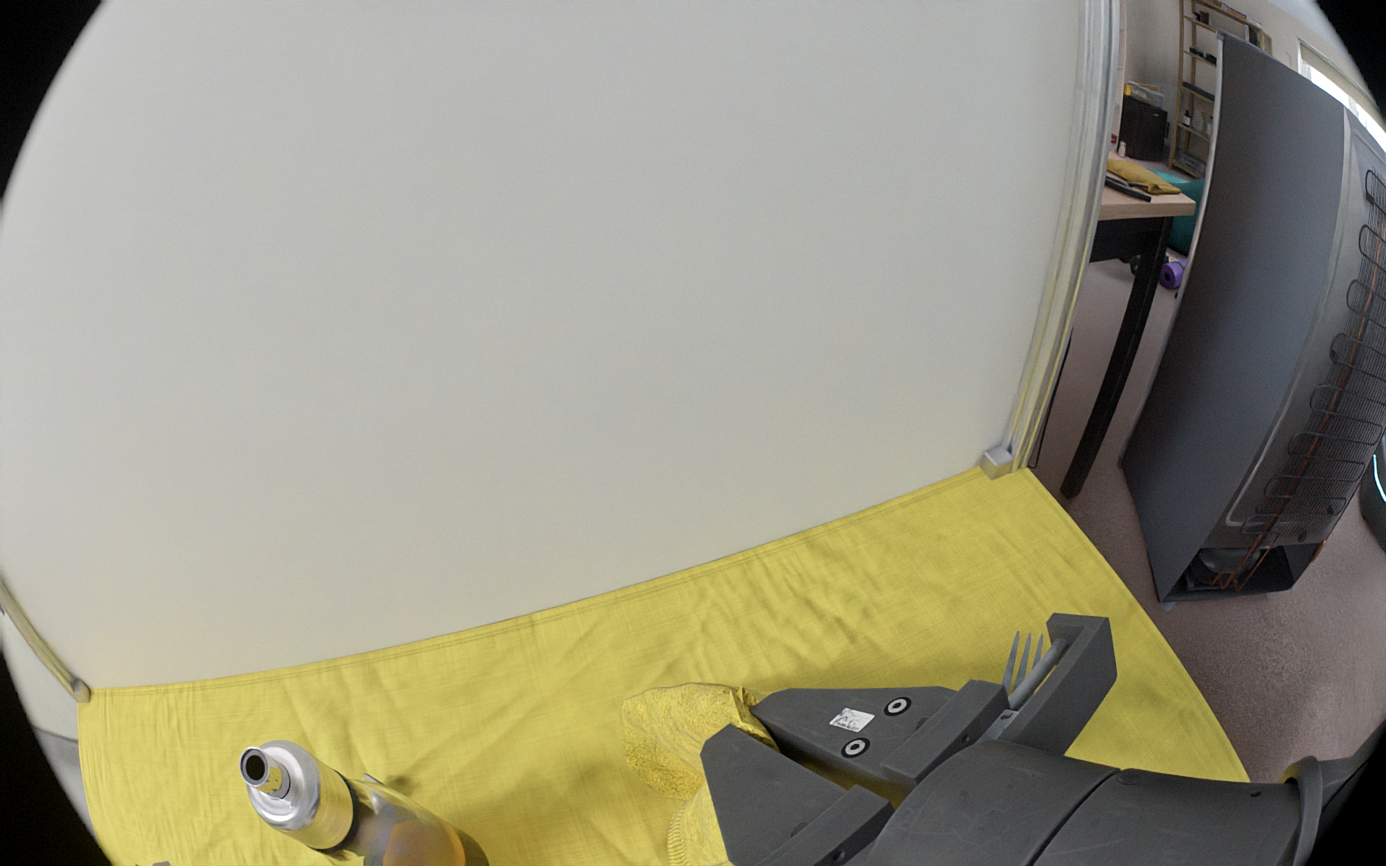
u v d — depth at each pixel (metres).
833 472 0.413
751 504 0.403
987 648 0.358
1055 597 0.379
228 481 0.254
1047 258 0.362
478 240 0.241
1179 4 2.660
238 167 0.174
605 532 0.373
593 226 0.256
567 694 0.353
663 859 0.273
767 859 0.117
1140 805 0.069
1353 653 0.742
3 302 0.109
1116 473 1.381
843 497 0.434
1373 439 0.619
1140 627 0.348
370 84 0.181
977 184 0.307
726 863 0.203
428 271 0.240
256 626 0.319
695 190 0.262
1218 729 0.267
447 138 0.209
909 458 0.435
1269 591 0.974
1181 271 2.055
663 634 0.385
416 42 0.179
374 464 0.286
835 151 0.270
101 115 0.113
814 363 0.348
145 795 0.223
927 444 0.433
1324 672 0.764
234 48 0.141
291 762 0.158
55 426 0.174
